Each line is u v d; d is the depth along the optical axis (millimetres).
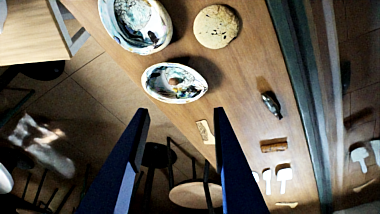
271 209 1110
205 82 462
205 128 629
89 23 409
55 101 1369
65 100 1360
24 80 1242
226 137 89
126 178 81
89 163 1949
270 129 625
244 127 623
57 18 508
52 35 521
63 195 2616
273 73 481
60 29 522
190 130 642
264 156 731
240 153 83
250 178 74
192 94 504
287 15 354
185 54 455
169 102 507
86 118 1483
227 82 505
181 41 433
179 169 1957
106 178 77
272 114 579
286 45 403
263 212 65
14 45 540
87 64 1151
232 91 525
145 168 1967
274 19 369
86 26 413
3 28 500
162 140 1639
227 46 438
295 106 554
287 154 719
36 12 474
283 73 480
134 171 90
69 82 1248
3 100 1378
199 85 487
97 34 426
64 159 1924
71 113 1450
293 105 551
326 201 955
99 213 67
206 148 708
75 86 1270
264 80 497
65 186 2391
